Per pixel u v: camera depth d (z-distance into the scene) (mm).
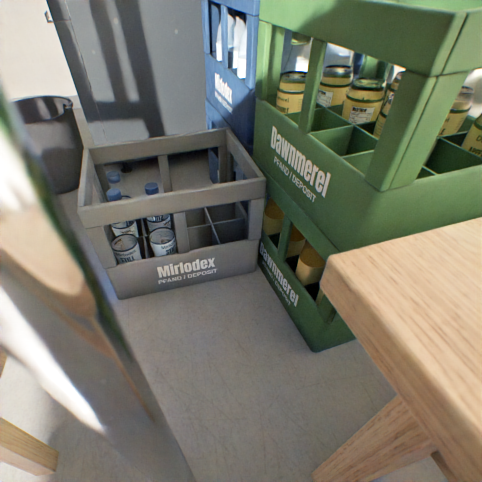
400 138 324
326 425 580
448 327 199
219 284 834
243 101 705
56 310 88
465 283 223
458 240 255
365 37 334
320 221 510
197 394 631
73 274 90
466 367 180
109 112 1066
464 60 278
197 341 716
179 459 278
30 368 103
